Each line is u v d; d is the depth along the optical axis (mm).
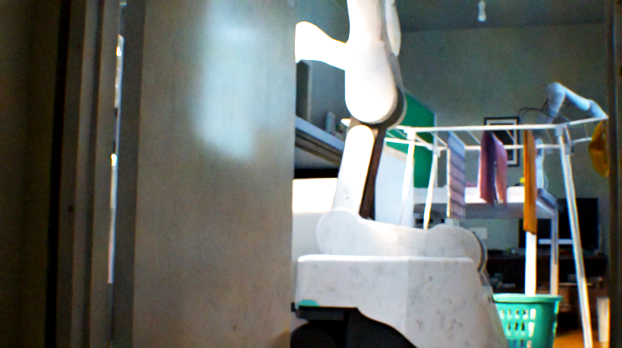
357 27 2912
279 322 2107
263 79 2018
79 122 1386
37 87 1431
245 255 1910
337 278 2646
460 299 2604
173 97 1593
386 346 2573
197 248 1684
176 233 1602
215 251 1763
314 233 4323
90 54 1415
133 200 1467
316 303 2644
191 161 1663
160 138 1545
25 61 1425
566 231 7075
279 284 2109
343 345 2663
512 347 3668
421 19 7461
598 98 7281
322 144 3086
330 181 4313
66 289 1367
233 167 1852
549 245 7111
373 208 3737
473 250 2693
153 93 1521
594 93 7295
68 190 1381
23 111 1421
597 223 6998
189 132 1655
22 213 1417
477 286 2628
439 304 2596
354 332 2608
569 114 7351
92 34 1420
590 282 7020
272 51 2074
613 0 1135
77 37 1402
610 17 1167
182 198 1626
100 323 1437
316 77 6599
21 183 1416
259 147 1993
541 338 3636
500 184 3839
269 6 2057
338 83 7113
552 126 3583
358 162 2864
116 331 1456
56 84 1424
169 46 1578
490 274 7403
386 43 2874
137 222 1466
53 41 1429
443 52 7757
